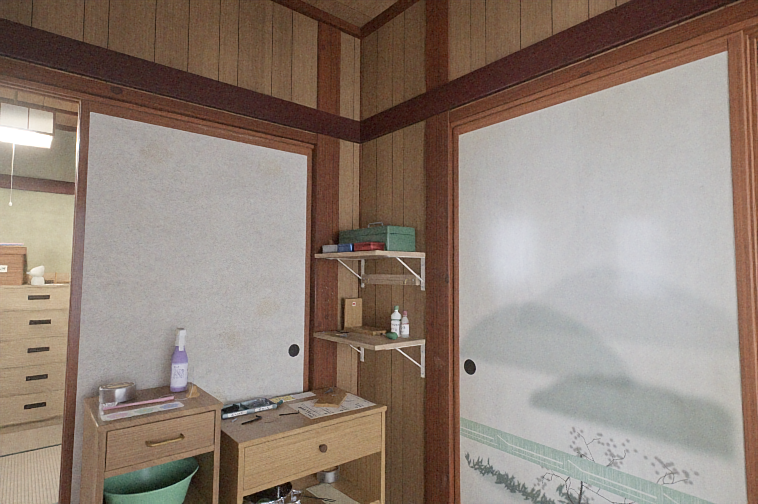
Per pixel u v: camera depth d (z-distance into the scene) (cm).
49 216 365.3
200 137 174.0
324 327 202.2
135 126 159.5
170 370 163.5
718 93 108.6
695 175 111.4
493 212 158.6
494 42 159.6
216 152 177.8
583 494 129.7
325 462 155.9
